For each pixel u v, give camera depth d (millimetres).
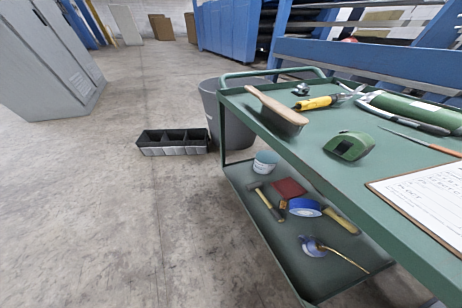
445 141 381
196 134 1522
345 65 813
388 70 671
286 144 377
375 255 690
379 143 377
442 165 313
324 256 688
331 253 697
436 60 549
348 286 595
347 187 276
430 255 194
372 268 653
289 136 390
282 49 1153
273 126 444
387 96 488
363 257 684
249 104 568
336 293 576
